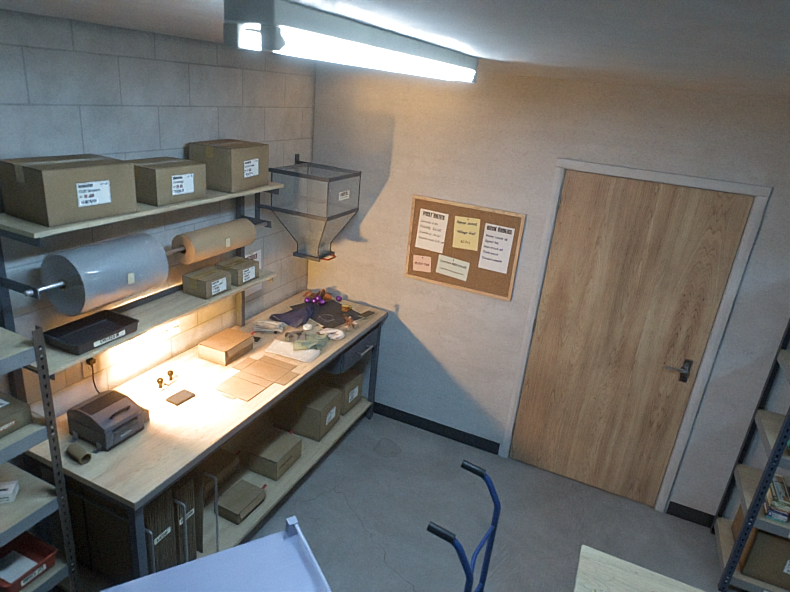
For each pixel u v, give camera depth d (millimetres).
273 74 3270
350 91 3602
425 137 3478
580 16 807
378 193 3727
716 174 2876
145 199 2331
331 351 3251
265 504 3043
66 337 2277
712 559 3182
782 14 644
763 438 2861
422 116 3447
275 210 3360
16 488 2056
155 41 2468
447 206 3536
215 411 2574
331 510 3262
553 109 3117
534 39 1178
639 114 2946
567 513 3426
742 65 1290
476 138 3345
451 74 1769
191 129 2779
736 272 2954
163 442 2329
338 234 3601
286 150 3560
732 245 2939
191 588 1624
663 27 833
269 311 3712
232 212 3211
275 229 3646
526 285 3475
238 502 2936
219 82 2883
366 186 3750
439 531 1685
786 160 2734
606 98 2990
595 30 941
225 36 973
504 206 3391
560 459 3723
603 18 804
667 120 2899
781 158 2741
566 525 3327
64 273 2194
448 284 3683
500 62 2103
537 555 3087
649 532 3338
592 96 3016
